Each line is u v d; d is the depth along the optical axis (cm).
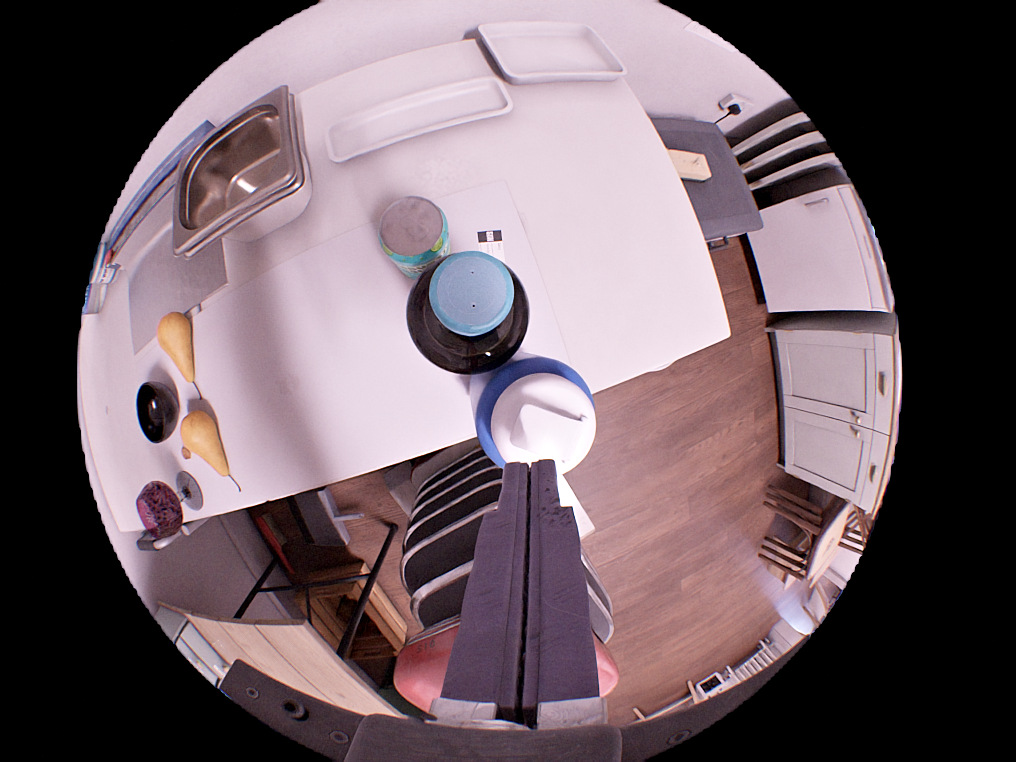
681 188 40.5
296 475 40.6
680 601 137.4
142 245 32.2
